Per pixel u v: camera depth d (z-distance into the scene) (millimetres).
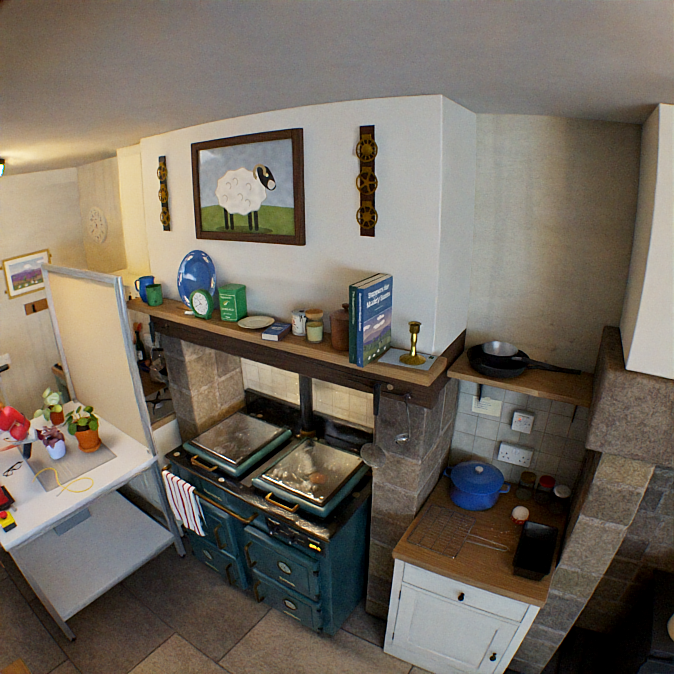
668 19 364
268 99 1205
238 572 2039
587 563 1263
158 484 2179
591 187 1287
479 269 1614
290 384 2348
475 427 1822
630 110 949
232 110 1357
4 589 1915
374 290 1275
